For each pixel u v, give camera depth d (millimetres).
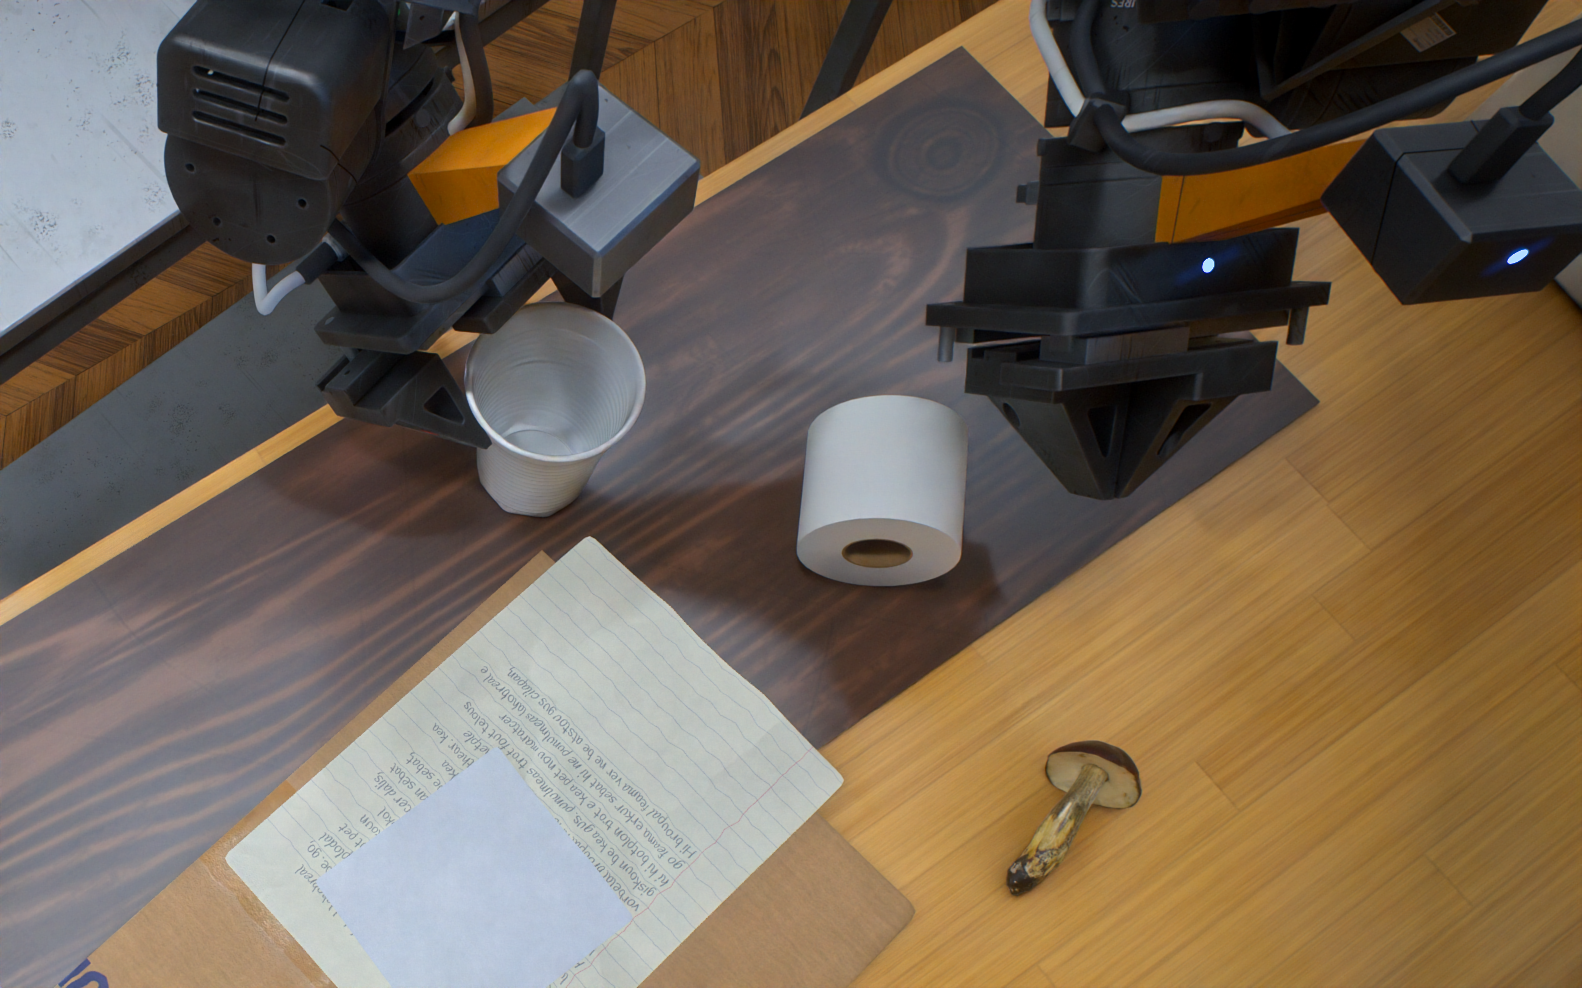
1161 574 582
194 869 546
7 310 703
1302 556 583
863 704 565
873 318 619
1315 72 407
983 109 652
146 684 574
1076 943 536
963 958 535
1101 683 568
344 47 395
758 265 629
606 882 539
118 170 728
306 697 571
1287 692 565
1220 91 425
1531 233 333
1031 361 454
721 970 532
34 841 555
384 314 499
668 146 387
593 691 563
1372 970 530
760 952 534
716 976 531
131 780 562
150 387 1300
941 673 570
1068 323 429
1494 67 316
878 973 534
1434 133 350
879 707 566
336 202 427
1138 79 426
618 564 583
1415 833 546
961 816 552
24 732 569
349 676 573
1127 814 551
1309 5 386
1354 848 545
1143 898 541
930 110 653
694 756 553
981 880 544
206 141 410
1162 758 557
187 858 551
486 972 529
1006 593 578
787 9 1729
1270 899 539
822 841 546
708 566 585
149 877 549
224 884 544
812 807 549
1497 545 582
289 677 574
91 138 734
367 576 587
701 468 599
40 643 581
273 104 392
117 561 591
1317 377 608
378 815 551
